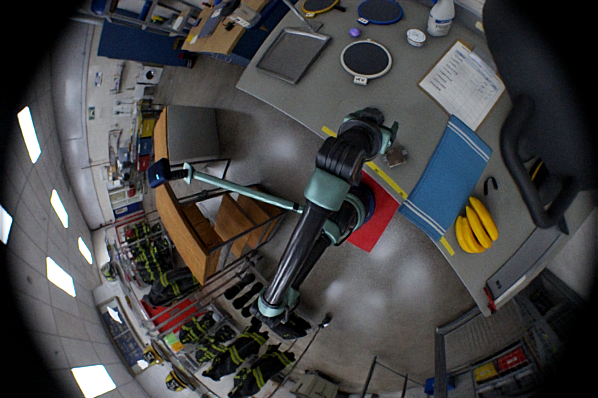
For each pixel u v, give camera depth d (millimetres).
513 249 235
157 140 1516
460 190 339
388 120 401
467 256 354
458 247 371
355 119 211
